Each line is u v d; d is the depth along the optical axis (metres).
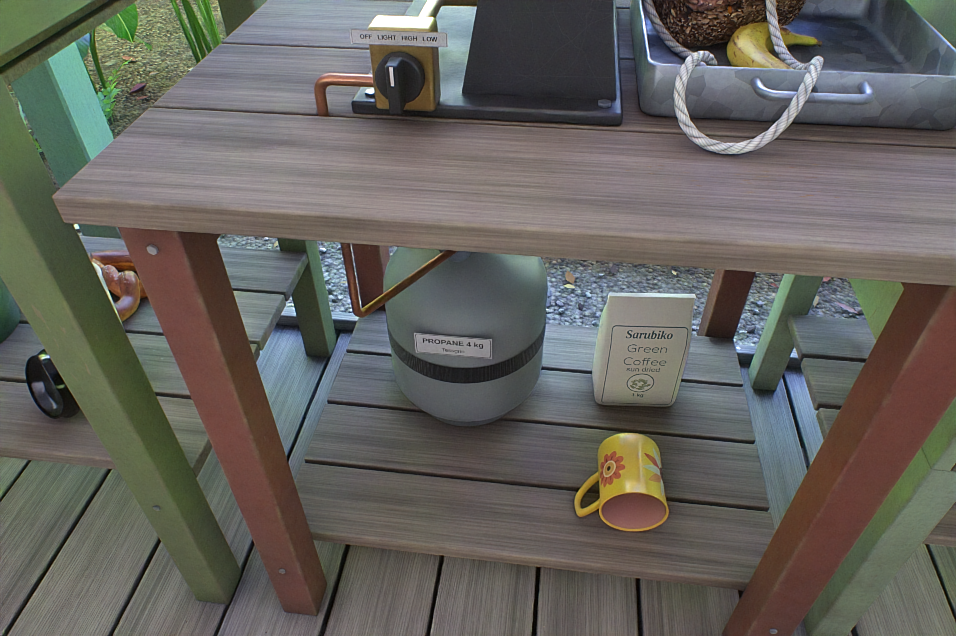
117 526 1.074
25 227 0.544
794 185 0.487
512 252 0.465
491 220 0.457
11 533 1.067
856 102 0.507
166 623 0.960
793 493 1.107
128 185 0.495
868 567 0.801
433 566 1.019
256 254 1.168
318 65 0.657
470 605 0.975
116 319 0.668
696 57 0.528
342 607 0.974
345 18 0.755
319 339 1.314
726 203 0.470
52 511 1.095
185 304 0.577
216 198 0.481
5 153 0.519
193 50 2.701
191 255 0.549
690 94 0.549
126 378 0.692
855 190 0.481
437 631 0.948
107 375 0.661
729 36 0.663
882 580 0.816
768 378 1.250
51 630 0.954
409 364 0.944
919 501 0.709
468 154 0.525
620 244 0.450
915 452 0.581
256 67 0.655
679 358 0.985
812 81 0.504
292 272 1.130
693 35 0.650
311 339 1.317
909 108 0.534
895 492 0.738
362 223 0.466
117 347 0.673
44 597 0.989
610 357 0.990
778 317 1.156
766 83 0.536
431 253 0.896
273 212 0.470
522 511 0.928
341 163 0.516
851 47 0.668
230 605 0.978
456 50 0.650
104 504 1.104
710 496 0.943
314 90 0.563
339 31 0.725
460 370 0.909
